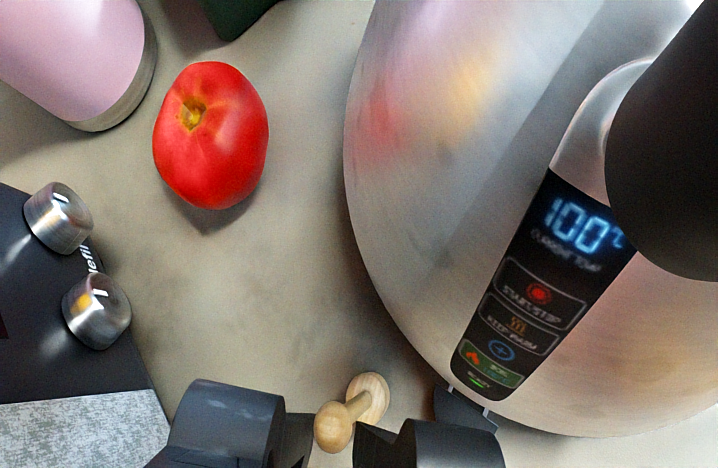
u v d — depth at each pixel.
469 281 0.141
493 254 0.128
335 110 0.267
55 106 0.258
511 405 0.178
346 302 0.245
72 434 0.161
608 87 0.087
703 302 0.108
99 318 0.193
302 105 0.271
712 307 0.109
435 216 0.140
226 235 0.263
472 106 0.113
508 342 0.143
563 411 0.166
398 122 0.145
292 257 0.254
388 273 0.187
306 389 0.240
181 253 0.265
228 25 0.273
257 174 0.238
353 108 0.196
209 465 0.078
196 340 0.254
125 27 0.260
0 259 0.178
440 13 0.118
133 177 0.280
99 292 0.196
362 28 0.274
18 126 0.301
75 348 0.190
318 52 0.276
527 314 0.130
